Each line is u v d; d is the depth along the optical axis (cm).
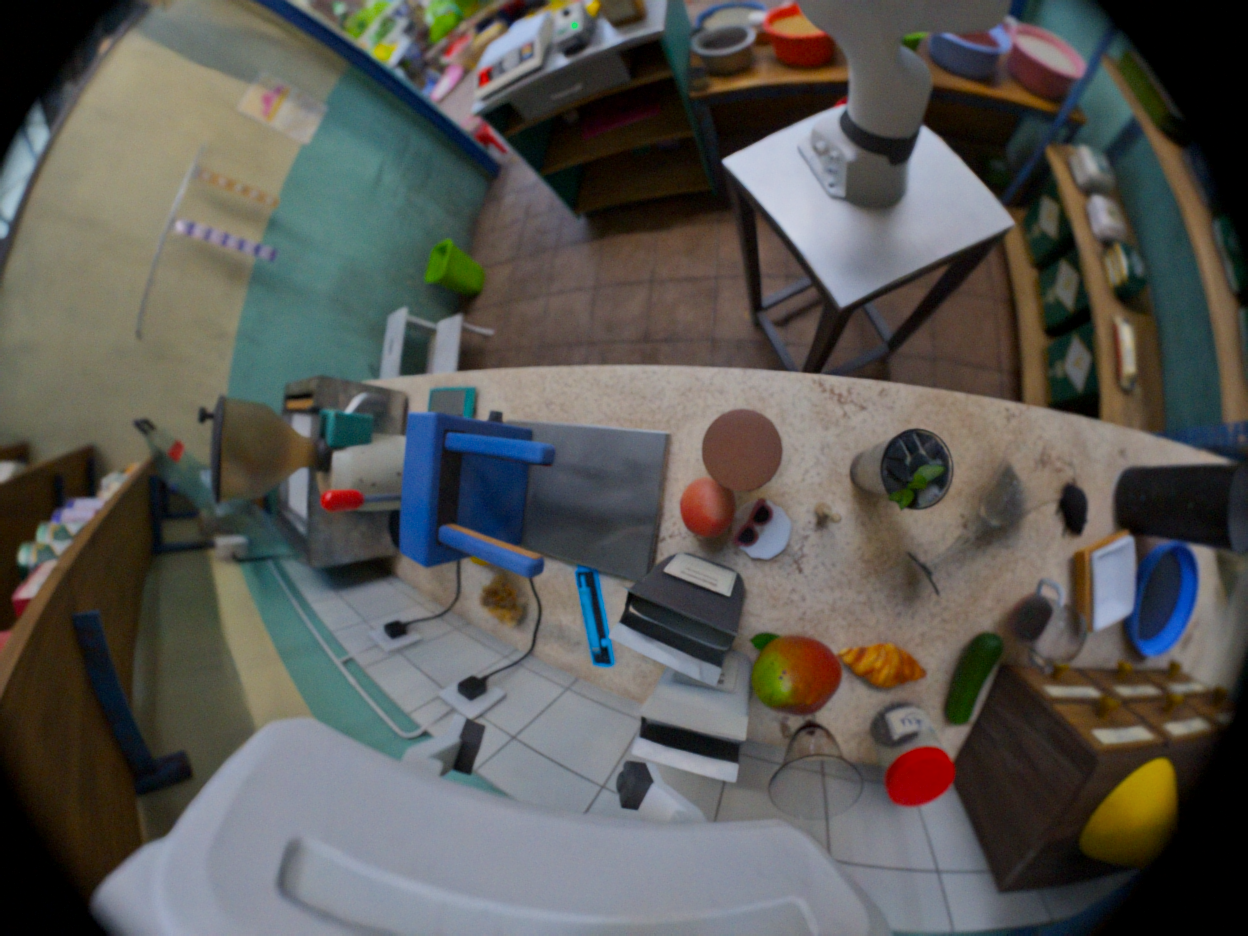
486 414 68.0
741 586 40.9
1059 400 54.2
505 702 47.6
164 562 48.9
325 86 82.9
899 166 29.8
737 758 29.5
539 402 61.6
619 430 51.4
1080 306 40.1
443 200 171.3
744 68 64.6
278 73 61.0
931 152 31.6
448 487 43.4
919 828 20.5
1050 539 24.2
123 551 25.3
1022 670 23.0
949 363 87.5
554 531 56.6
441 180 165.0
